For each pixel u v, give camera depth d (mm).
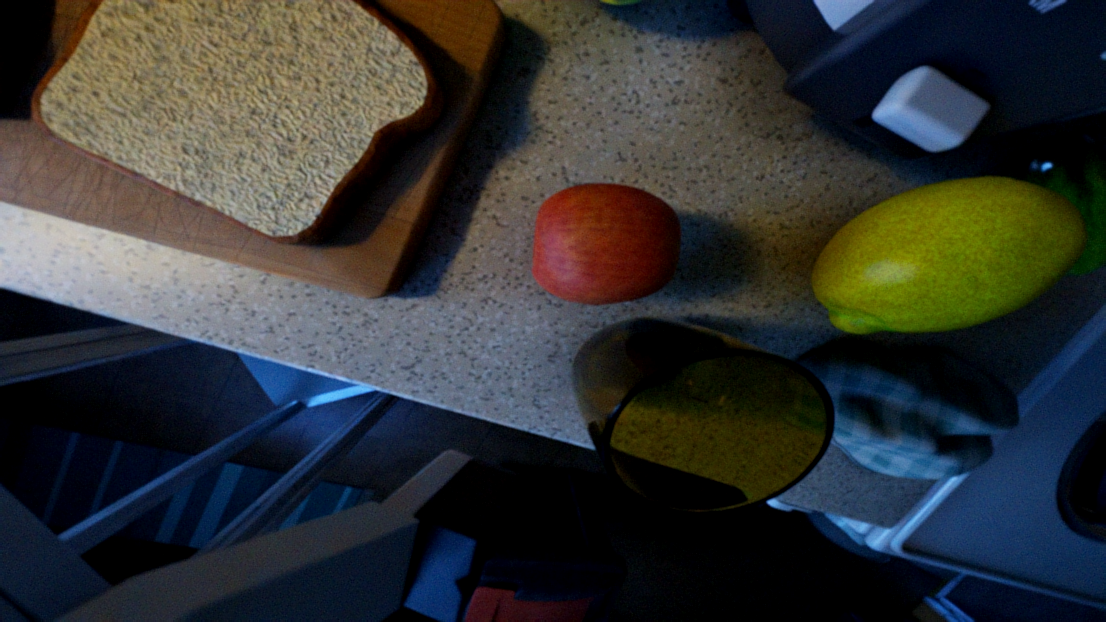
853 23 104
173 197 126
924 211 124
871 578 1597
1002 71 94
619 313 172
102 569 1162
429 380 171
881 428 169
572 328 172
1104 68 85
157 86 107
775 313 182
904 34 94
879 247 130
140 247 142
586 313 171
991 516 244
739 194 164
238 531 379
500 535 51
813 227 172
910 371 169
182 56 105
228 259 133
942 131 103
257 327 155
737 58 149
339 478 1171
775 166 162
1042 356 209
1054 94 95
